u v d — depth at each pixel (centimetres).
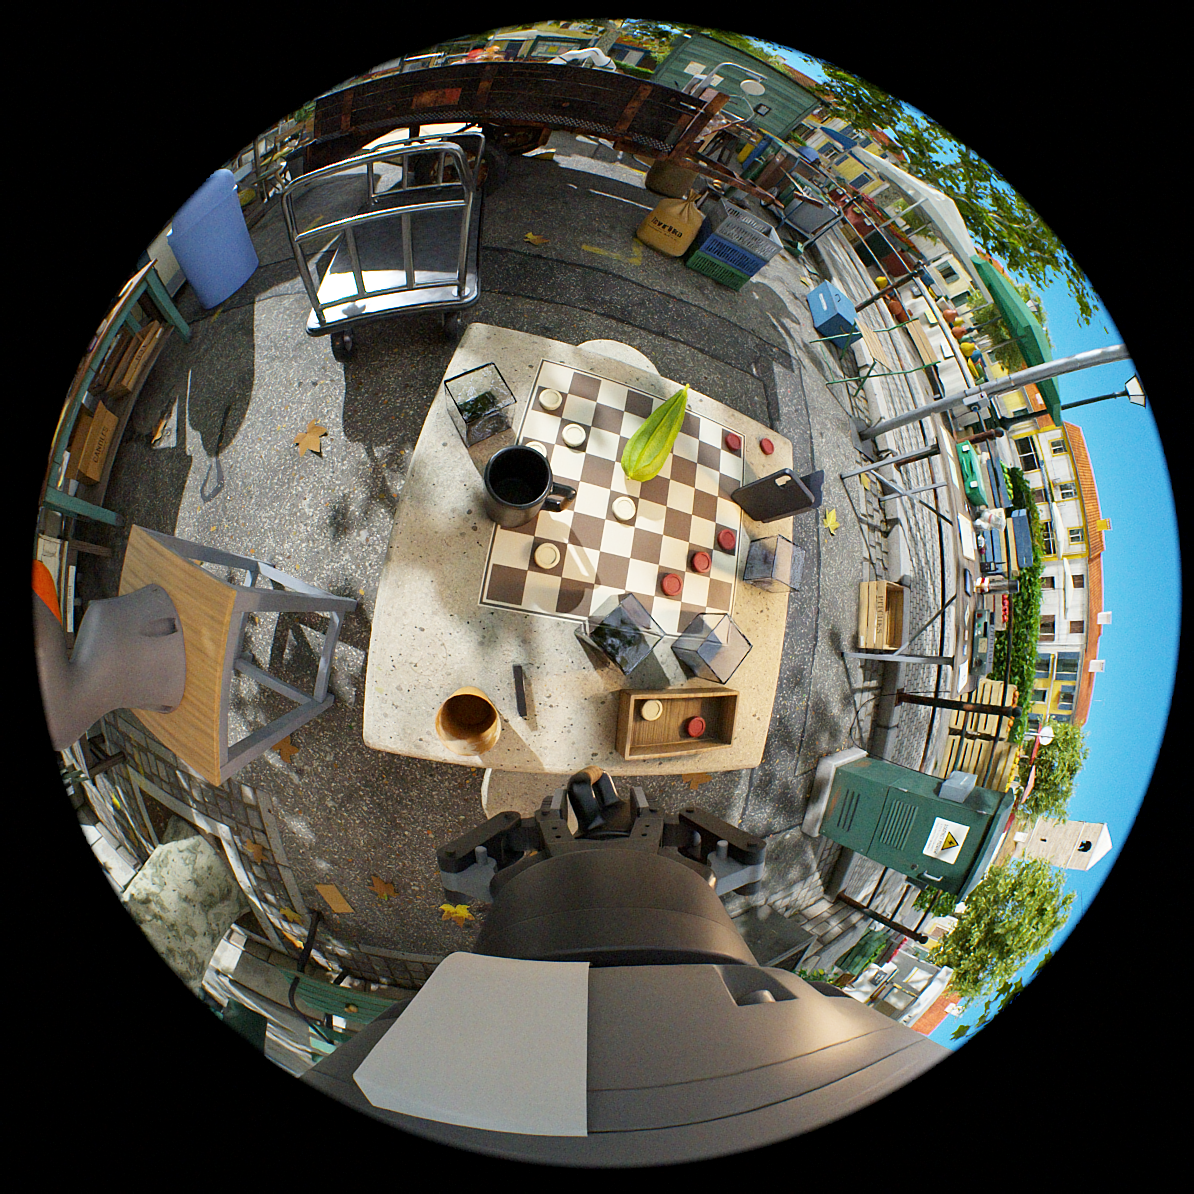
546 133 71.1
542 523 51.2
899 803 115.0
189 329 50.6
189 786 62.6
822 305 185.7
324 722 95.7
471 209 53.5
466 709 46.1
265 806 80.4
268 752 85.0
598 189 143.9
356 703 100.8
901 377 234.4
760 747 63.3
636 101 39.7
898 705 185.9
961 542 111.1
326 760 94.3
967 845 69.9
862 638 179.7
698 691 55.1
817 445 180.6
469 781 112.3
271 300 79.3
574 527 52.8
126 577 22.3
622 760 53.7
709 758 59.1
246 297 70.8
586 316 135.1
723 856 11.8
